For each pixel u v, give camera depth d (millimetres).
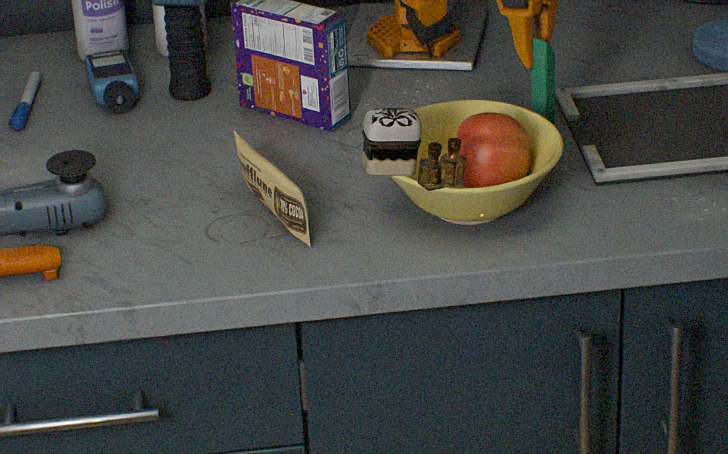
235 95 2140
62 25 2315
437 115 1938
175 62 2114
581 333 1846
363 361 1875
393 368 1884
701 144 1979
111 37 2212
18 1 2292
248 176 1912
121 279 1810
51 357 1830
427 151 1929
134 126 2086
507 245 1830
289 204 1842
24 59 2250
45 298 1787
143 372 1851
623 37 2223
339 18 2002
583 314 1876
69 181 1863
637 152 1971
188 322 1783
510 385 1911
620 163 1952
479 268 1796
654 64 2157
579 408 1887
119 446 1894
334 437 1920
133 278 1811
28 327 1765
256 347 1851
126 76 2127
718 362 1927
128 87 2102
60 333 1773
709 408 1956
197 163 2005
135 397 1850
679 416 1957
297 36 2014
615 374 1920
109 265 1833
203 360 1852
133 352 1838
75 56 2251
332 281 1789
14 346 1774
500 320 1868
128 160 2018
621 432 1960
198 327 1787
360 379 1886
